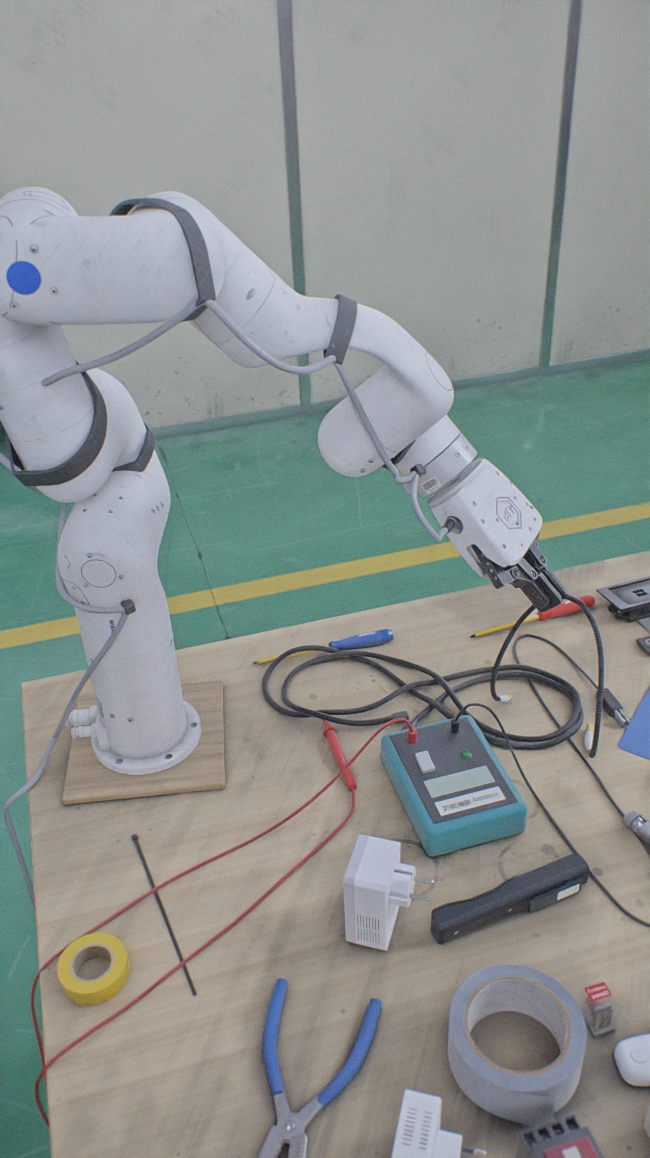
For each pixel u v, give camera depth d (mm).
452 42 3206
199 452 3549
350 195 3376
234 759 1141
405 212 3462
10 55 2882
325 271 3493
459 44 3216
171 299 796
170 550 3027
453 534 1051
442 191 3459
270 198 3306
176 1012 886
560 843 1023
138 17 2922
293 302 897
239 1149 787
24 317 789
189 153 3160
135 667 1049
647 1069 811
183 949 939
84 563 963
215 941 944
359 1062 832
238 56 3052
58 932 960
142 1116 812
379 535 3049
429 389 927
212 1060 848
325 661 1278
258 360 903
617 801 1066
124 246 770
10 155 3020
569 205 3621
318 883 994
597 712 1049
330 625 1340
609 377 3933
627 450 3431
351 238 3457
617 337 3981
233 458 3501
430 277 3617
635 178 3638
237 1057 850
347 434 966
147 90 3031
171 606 2788
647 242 3791
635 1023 860
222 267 803
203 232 789
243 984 906
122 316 801
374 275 3552
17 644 2674
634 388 3840
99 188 3140
